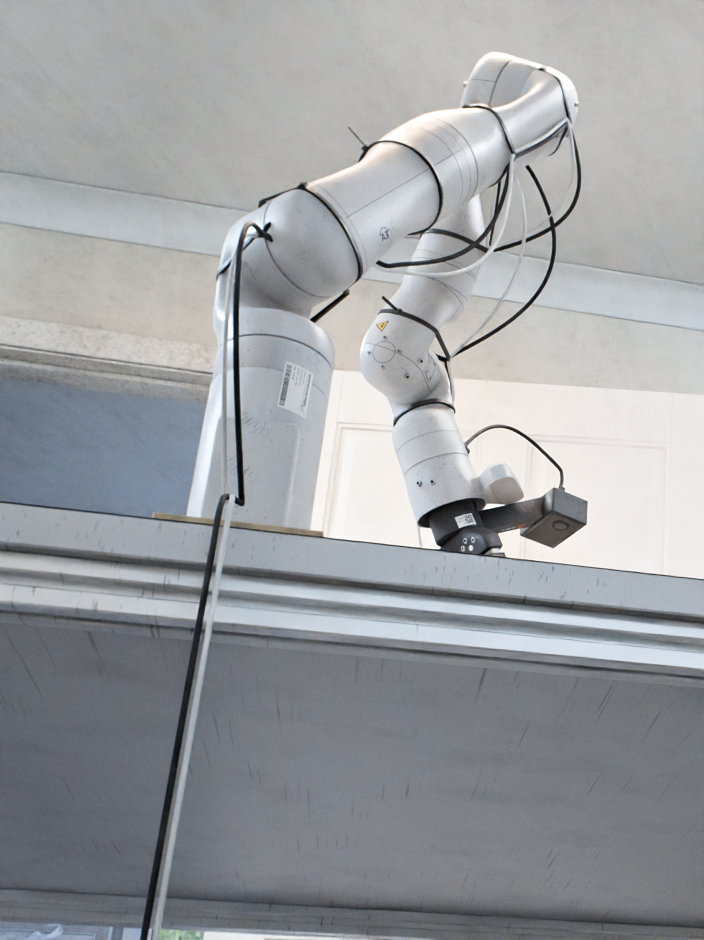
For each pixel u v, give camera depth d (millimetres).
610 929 2184
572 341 3125
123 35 2528
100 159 2828
